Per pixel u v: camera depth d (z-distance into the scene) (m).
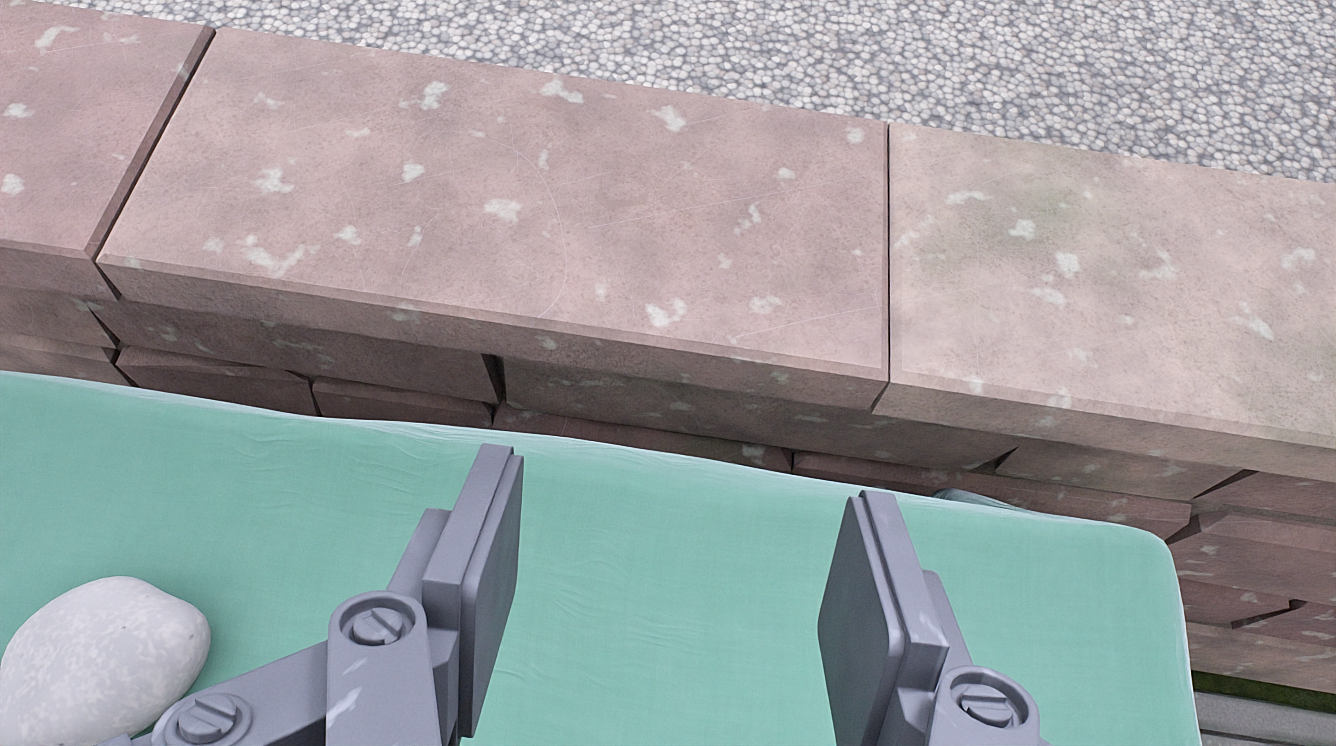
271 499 0.528
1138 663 0.501
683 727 0.480
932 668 0.118
